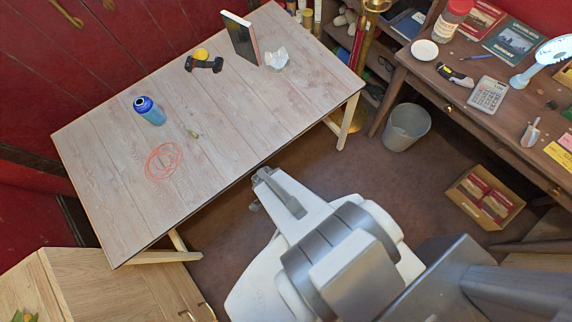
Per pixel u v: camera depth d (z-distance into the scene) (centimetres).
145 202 93.4
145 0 111.6
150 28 121.5
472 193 152.0
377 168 166.5
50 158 136.6
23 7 88.9
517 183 157.5
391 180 163.1
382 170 165.8
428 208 155.7
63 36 102.1
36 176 138.9
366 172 166.0
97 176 98.2
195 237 158.5
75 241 144.5
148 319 92.3
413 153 168.4
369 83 177.1
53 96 115.6
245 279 47.6
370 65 150.5
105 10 104.9
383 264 29.4
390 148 167.4
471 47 102.5
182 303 117.8
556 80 94.9
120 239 89.3
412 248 148.5
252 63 112.0
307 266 30.8
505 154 97.0
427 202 157.0
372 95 174.3
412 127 165.9
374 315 30.5
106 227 91.1
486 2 108.9
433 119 176.0
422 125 155.1
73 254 83.6
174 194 93.7
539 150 86.3
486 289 37.4
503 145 96.0
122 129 104.8
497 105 91.4
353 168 167.5
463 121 102.8
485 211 145.8
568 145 86.1
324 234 33.0
